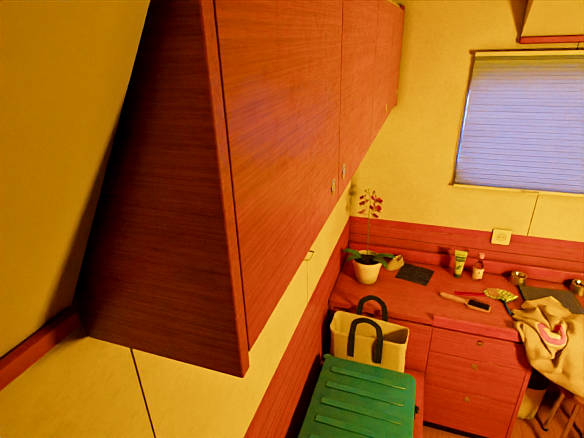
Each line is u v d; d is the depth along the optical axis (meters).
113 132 0.293
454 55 1.685
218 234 0.326
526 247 1.925
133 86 0.293
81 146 0.269
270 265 0.433
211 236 0.330
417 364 1.854
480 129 1.756
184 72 0.274
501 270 1.994
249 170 0.351
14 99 0.199
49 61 0.204
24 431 0.394
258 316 0.416
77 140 0.262
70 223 0.316
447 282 1.958
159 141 0.306
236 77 0.308
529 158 1.742
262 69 0.353
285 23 0.392
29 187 0.248
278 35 0.379
